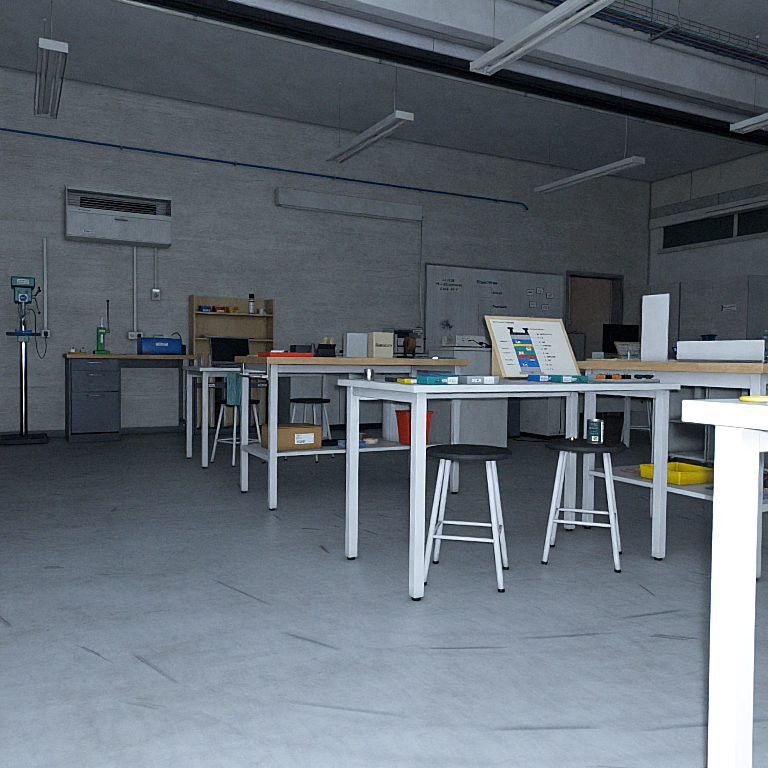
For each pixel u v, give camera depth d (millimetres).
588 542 3321
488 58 4740
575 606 2460
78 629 2205
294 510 3919
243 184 8022
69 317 7255
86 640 2122
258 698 1773
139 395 7597
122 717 1678
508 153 9481
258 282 8147
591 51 5877
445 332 9317
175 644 2096
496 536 2613
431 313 9206
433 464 5676
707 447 5139
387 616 2337
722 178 9835
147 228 7281
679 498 4422
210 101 7704
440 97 7485
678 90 6457
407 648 2084
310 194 8284
